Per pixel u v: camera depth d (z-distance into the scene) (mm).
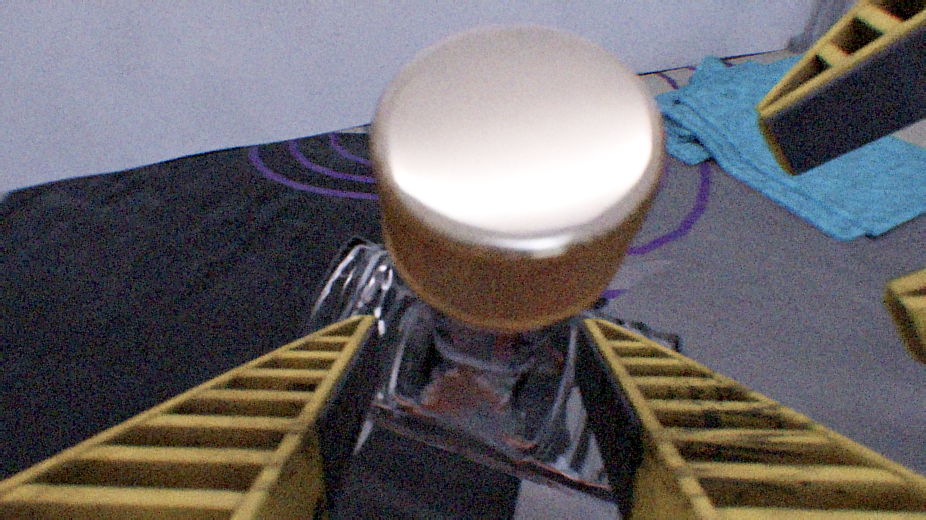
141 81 555
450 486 289
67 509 60
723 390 89
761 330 348
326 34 556
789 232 419
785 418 79
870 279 373
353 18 554
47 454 329
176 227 510
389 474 298
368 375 113
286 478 67
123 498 61
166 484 69
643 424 77
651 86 643
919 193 429
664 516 68
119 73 544
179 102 580
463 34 51
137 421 77
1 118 549
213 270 453
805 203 439
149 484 69
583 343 116
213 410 85
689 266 401
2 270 484
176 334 399
